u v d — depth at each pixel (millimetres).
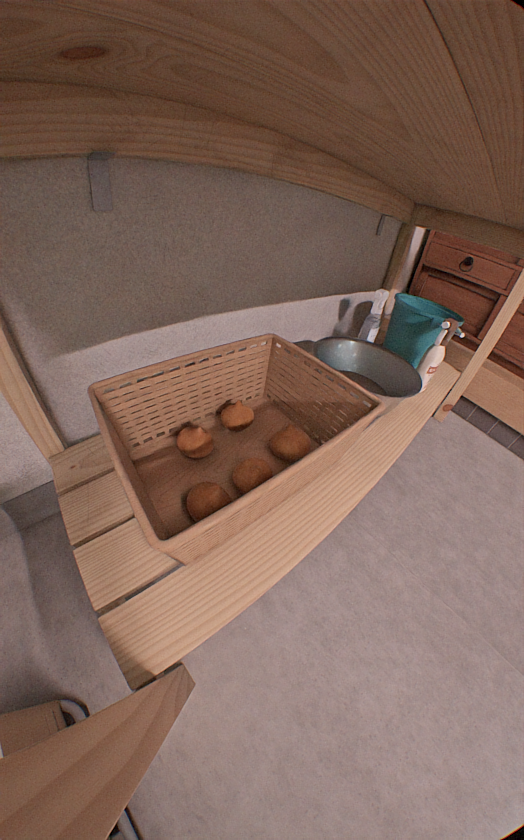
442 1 57
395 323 765
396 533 613
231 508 233
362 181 523
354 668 385
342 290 821
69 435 495
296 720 320
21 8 65
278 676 377
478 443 907
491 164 239
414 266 1091
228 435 515
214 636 426
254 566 334
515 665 343
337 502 421
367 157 388
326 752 279
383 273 933
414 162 342
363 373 742
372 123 241
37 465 477
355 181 510
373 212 671
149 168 305
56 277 323
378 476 467
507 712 281
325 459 374
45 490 519
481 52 80
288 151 375
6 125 160
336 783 241
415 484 738
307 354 476
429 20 72
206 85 199
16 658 331
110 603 280
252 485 385
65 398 446
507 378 828
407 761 254
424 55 102
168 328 510
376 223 713
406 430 576
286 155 379
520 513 651
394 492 713
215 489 350
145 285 424
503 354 871
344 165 462
